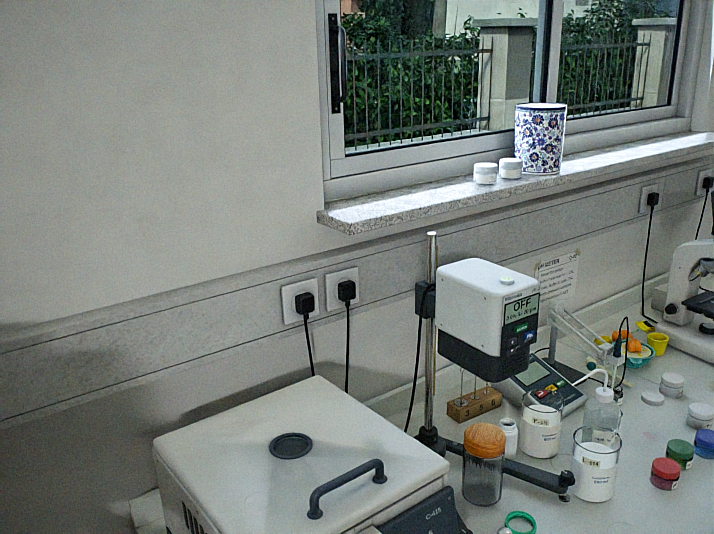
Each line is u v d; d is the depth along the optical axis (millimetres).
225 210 1206
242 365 1326
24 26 928
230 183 1197
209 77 1117
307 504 918
